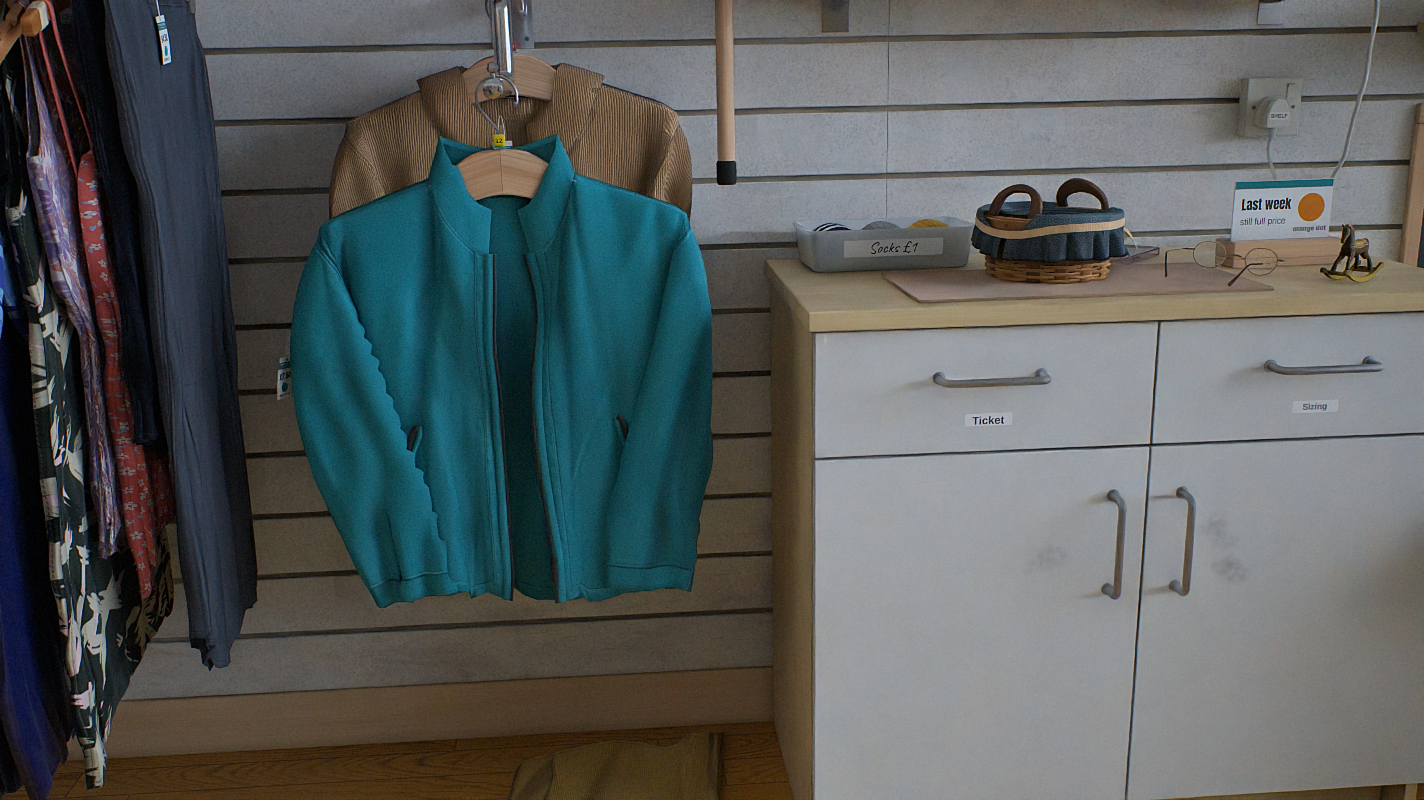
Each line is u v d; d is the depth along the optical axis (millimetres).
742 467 2052
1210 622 1697
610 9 1860
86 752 1554
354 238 1570
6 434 1478
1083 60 1931
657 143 1785
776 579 2041
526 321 1642
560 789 1947
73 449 1537
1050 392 1598
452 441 1650
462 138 1756
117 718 2070
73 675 1522
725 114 1810
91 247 1495
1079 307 1561
